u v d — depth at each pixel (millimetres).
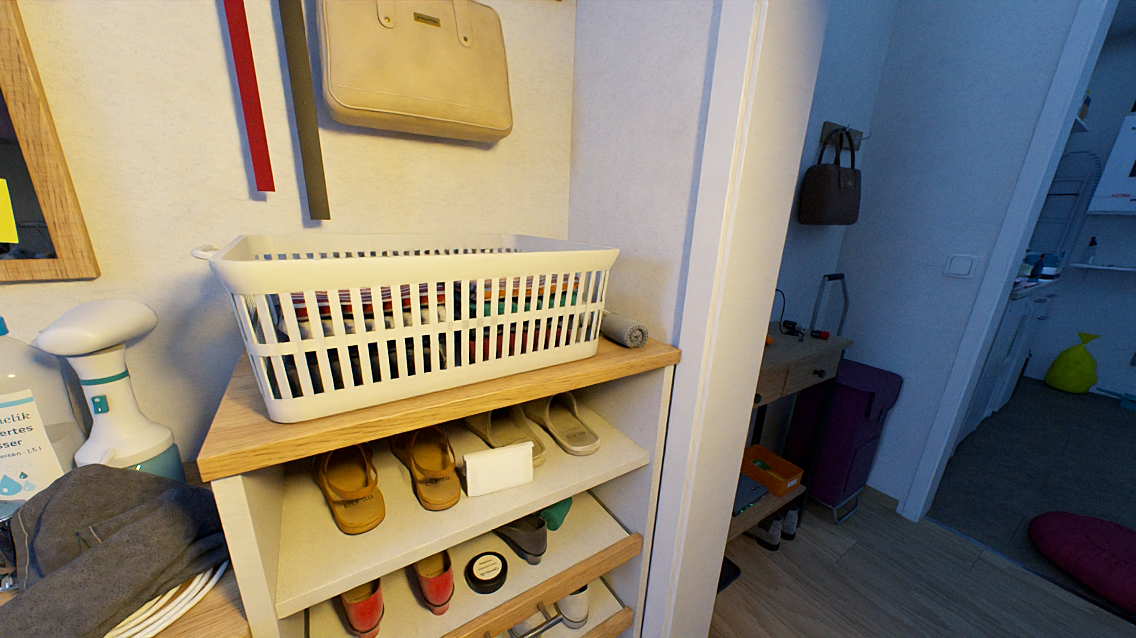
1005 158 1288
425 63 595
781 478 1535
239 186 608
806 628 1181
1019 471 1980
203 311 623
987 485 1864
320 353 391
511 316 504
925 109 1436
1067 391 2957
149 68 528
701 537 779
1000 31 1263
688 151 626
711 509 771
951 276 1427
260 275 340
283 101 609
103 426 508
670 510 748
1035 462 2061
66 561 407
